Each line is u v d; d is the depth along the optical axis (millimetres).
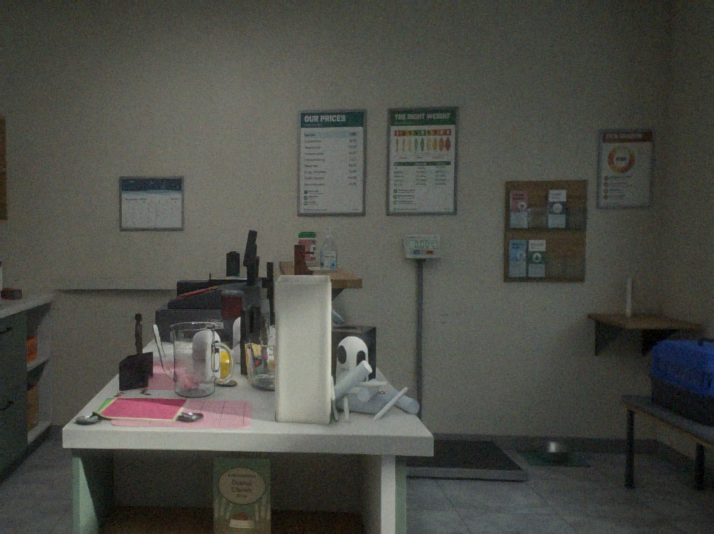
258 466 1540
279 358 1461
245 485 1545
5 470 3977
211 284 2774
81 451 1466
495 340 4474
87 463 1516
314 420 1458
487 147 4414
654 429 4432
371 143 4465
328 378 1450
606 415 4449
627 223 4377
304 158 4495
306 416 1460
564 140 4378
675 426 3413
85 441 1431
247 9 4478
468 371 4497
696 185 4036
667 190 4316
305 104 4483
